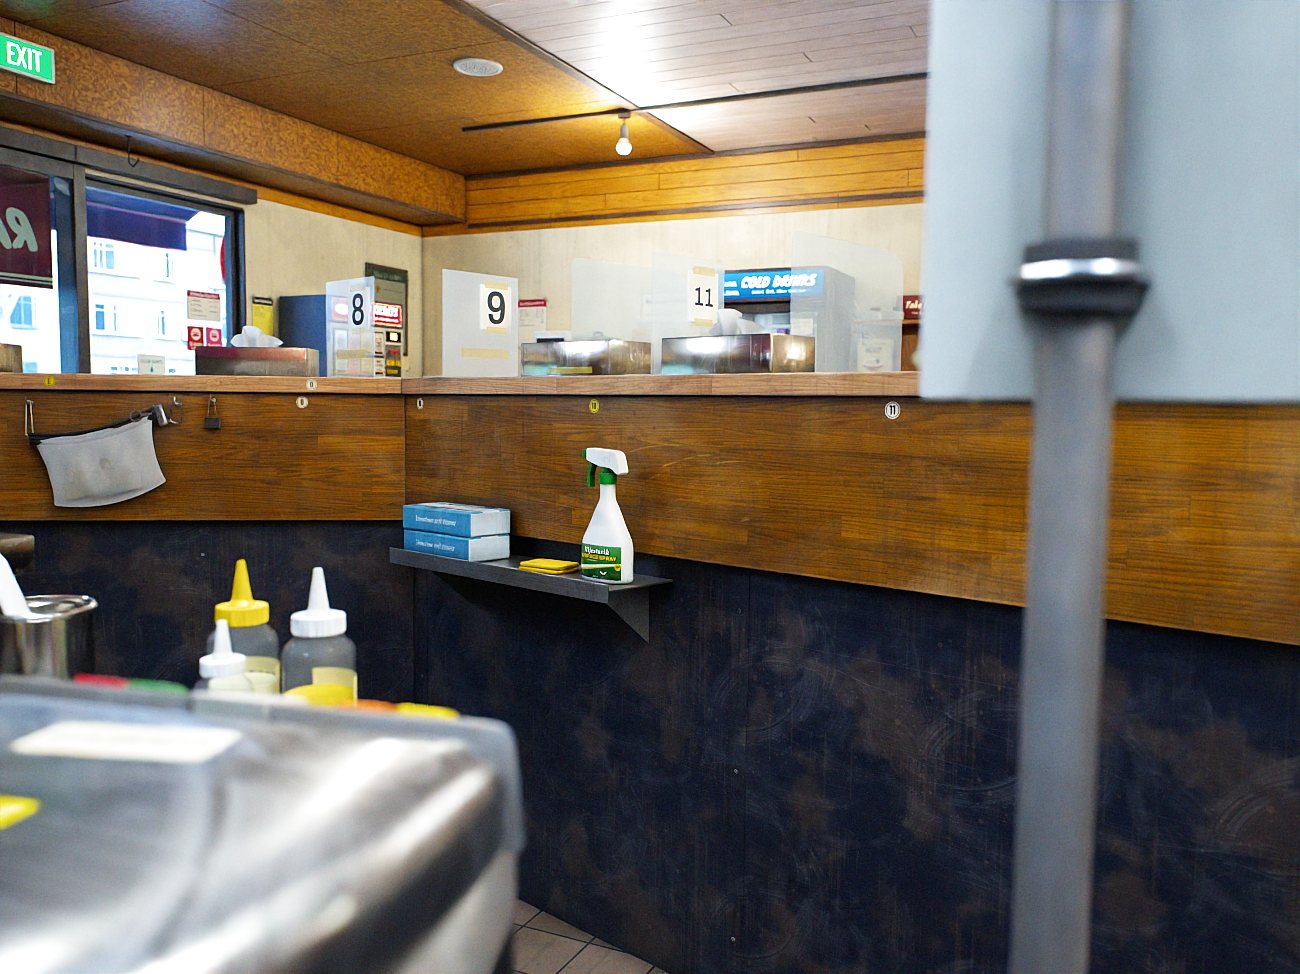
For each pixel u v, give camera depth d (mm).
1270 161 408
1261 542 1237
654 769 1956
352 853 304
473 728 415
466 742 415
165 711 430
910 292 5689
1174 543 1301
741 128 5572
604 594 1783
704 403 1792
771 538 1712
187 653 2394
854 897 1676
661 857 1955
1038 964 429
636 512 1912
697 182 6162
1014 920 441
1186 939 1344
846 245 5819
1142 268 396
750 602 1786
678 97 5022
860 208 5773
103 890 265
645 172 6297
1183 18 417
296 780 342
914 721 1588
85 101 4391
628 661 1987
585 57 4457
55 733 381
